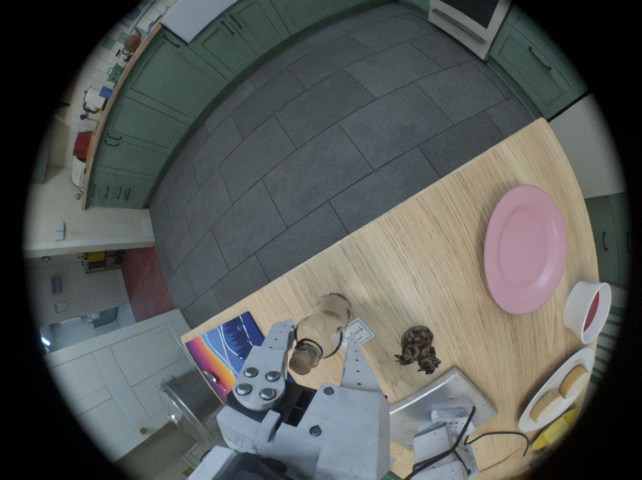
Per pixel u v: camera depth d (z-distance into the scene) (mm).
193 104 982
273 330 115
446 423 121
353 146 913
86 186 655
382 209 898
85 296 1316
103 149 627
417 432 156
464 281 152
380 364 181
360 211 930
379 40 780
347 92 891
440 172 797
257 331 219
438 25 574
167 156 1234
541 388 95
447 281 158
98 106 412
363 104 874
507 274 133
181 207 1356
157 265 1583
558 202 105
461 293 154
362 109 879
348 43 844
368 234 178
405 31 710
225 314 241
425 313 166
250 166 1102
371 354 184
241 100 1112
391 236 172
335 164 948
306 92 961
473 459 82
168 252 1470
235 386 52
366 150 896
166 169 1402
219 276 1240
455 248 154
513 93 556
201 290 1325
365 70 843
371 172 902
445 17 457
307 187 1000
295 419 52
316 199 990
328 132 944
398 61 774
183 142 1289
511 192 118
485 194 140
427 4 460
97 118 558
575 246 96
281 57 995
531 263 122
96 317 2085
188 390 699
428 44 685
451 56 655
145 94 607
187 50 545
